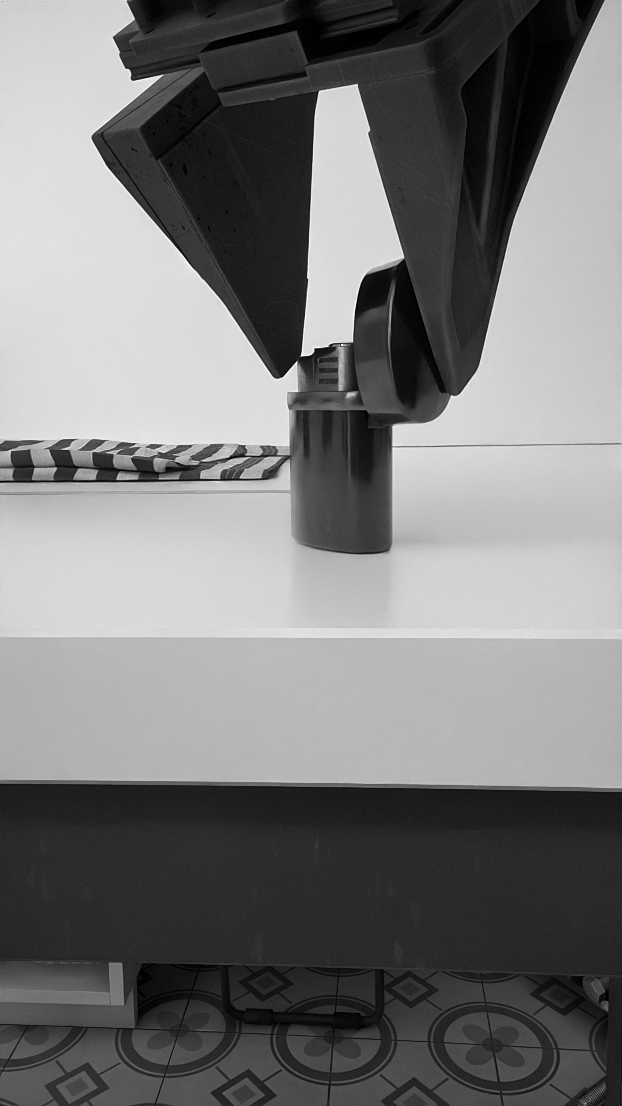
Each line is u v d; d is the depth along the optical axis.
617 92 0.704
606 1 0.694
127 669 0.177
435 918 0.193
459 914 0.192
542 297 0.733
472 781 0.177
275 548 0.267
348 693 0.175
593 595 0.200
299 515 0.270
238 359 0.757
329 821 0.191
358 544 0.253
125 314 0.757
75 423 0.775
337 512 0.255
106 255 0.750
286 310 0.266
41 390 0.772
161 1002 1.231
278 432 0.766
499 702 0.174
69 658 0.178
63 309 0.760
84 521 0.331
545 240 0.726
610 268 0.726
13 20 0.724
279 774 0.179
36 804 0.194
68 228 0.748
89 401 0.771
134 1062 1.123
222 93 0.198
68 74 0.728
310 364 0.263
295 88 0.186
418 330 0.223
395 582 0.216
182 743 0.179
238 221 0.248
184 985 1.264
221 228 0.244
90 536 0.295
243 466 0.521
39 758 0.182
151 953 0.199
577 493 0.397
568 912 0.191
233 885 0.195
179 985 1.265
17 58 0.728
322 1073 1.100
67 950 0.200
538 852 0.189
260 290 0.257
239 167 0.245
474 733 0.175
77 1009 1.184
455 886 0.191
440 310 0.210
